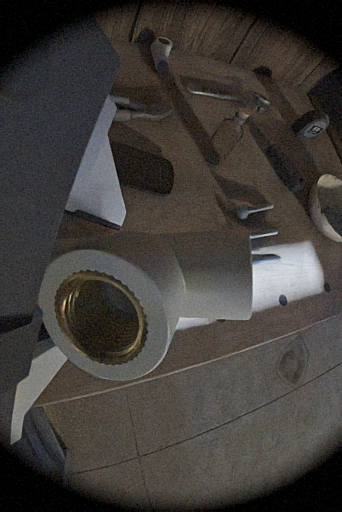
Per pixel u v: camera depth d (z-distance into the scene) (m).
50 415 0.878
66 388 0.224
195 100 0.414
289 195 0.424
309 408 1.296
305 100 0.579
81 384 0.230
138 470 0.919
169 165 0.333
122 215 0.075
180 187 0.343
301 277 0.375
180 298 0.055
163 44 0.370
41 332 0.059
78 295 0.056
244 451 1.095
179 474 0.966
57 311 0.051
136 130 0.347
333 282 0.401
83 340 0.054
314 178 0.472
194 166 0.364
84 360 0.053
